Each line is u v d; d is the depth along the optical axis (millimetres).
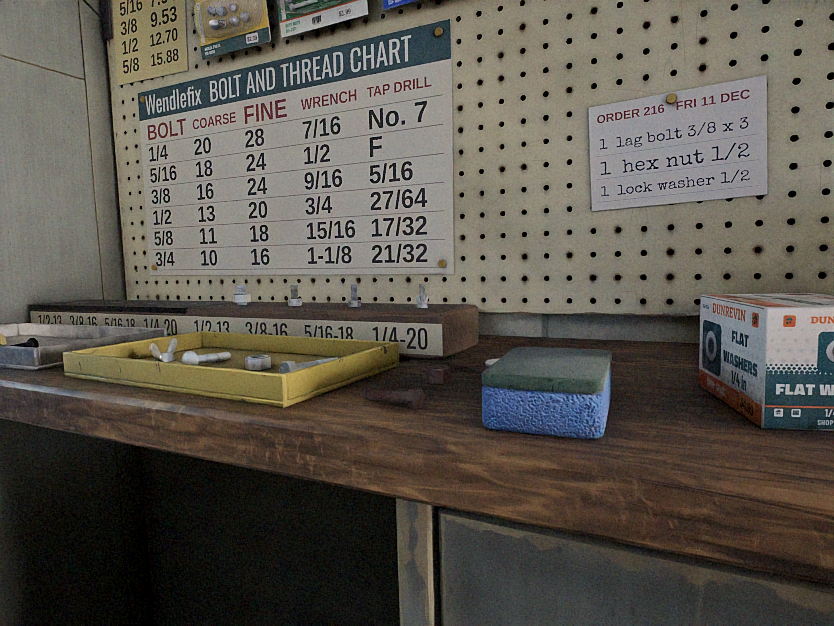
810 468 228
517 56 593
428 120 645
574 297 590
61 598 857
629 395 356
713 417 303
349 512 770
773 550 210
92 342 551
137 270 916
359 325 534
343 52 689
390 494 290
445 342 501
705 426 288
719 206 519
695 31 514
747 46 497
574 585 257
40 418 436
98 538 910
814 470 226
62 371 496
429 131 646
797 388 275
